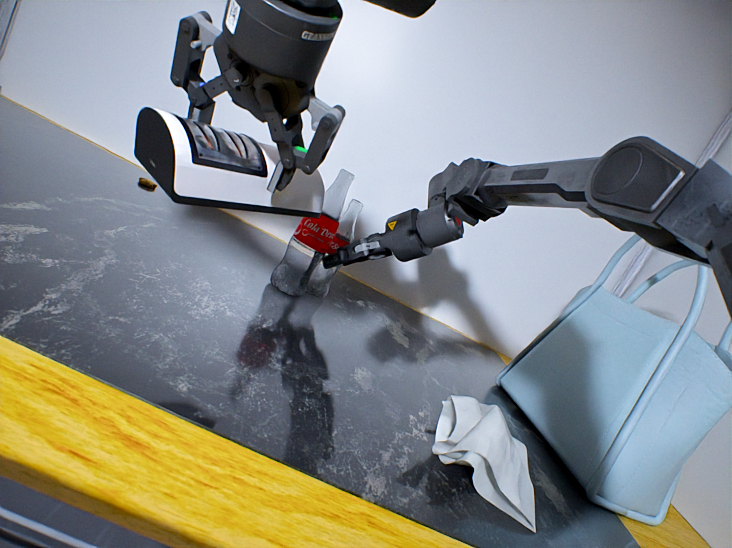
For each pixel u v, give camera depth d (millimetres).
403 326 856
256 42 285
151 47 917
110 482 247
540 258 1045
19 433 245
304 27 279
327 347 575
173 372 364
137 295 449
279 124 345
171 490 263
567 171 412
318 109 339
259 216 1004
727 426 676
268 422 368
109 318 387
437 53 936
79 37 908
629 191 310
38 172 619
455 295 1060
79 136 943
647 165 305
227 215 957
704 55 951
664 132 986
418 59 938
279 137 353
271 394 409
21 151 662
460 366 803
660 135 988
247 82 336
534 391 709
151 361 363
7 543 157
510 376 779
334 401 456
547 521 449
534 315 1077
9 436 240
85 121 946
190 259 613
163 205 783
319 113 341
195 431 319
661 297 935
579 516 495
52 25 901
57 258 434
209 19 334
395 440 446
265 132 963
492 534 381
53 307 360
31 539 169
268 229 1011
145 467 269
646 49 945
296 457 345
